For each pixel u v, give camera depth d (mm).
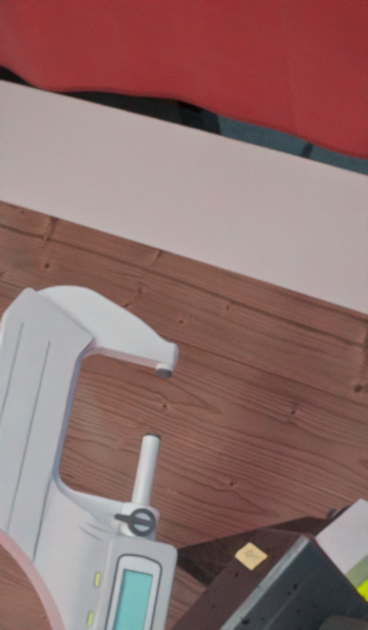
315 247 684
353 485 606
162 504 621
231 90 719
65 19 724
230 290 679
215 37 682
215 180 723
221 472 624
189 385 653
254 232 698
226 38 678
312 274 675
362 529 380
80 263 709
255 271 684
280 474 617
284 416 633
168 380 658
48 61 761
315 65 657
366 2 595
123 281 697
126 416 651
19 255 721
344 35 623
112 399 658
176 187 726
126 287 694
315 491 608
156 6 689
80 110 774
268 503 610
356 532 380
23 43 754
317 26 627
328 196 701
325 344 650
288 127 724
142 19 704
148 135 751
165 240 707
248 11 649
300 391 639
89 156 752
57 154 758
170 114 1830
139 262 701
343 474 610
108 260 706
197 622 264
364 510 388
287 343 655
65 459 645
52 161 756
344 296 664
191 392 651
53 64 763
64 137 764
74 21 724
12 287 710
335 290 667
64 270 709
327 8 611
